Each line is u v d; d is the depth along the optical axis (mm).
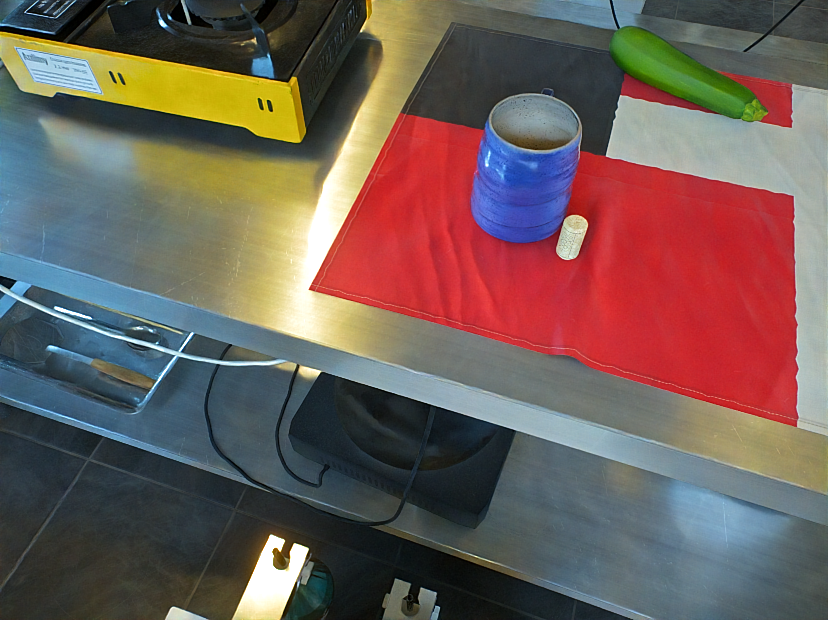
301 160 688
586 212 643
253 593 811
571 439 538
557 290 585
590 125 726
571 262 604
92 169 675
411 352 545
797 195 661
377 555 1211
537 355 544
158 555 1209
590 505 1071
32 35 721
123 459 1320
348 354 546
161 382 1169
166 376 1179
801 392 525
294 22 697
